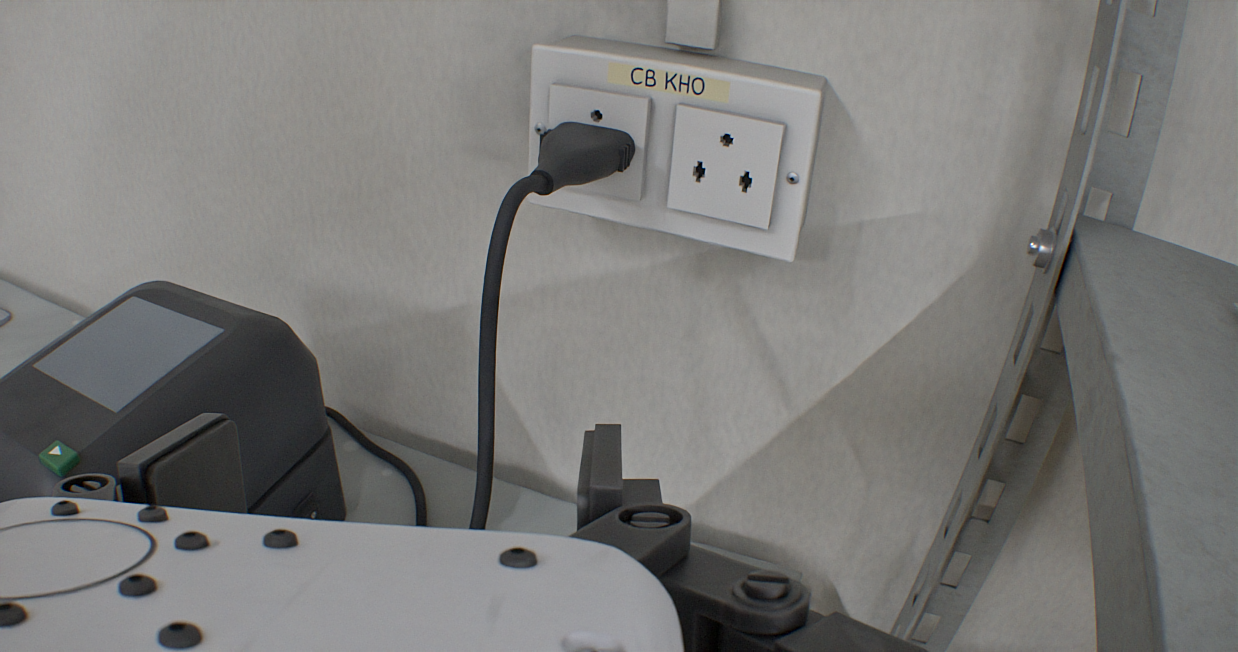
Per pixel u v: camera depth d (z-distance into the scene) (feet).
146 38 1.506
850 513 1.422
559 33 1.191
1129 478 0.520
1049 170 1.011
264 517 0.321
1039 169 1.016
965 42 0.976
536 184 0.938
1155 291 0.760
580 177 1.013
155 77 1.548
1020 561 1.331
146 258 1.852
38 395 0.968
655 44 1.147
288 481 1.218
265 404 1.133
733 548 1.567
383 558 0.275
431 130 1.360
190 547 0.261
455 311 1.535
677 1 1.064
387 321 1.616
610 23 1.155
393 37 1.296
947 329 1.187
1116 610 0.463
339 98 1.397
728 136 1.046
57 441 0.881
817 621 0.333
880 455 1.340
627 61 1.046
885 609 1.503
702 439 1.464
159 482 0.429
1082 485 1.213
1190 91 0.866
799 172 1.034
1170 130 0.905
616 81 1.065
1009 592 1.373
